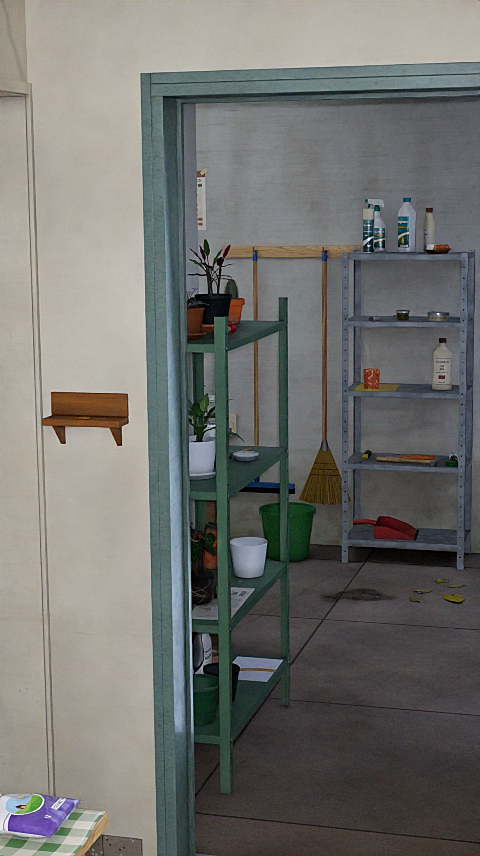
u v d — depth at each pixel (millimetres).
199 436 4477
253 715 5029
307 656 5664
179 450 3728
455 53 3316
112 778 3846
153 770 3810
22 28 3559
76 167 3601
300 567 7013
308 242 7235
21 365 3704
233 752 4698
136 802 3838
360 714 5028
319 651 5724
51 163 3617
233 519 7573
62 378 3701
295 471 7442
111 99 3550
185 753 3866
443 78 3322
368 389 6990
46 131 3607
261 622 6120
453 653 5681
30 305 3671
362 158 7097
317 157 7155
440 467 6892
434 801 4303
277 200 7242
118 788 3846
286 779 4476
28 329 3683
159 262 3573
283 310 4900
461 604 6355
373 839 4054
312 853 3972
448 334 7123
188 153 4914
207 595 4503
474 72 3302
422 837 4063
